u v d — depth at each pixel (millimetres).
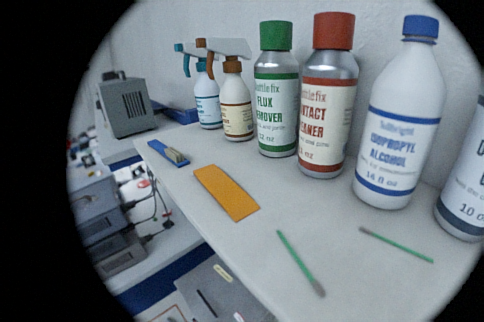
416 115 151
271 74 249
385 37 222
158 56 781
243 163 297
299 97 350
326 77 196
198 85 390
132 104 534
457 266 139
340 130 225
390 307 119
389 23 212
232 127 352
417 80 143
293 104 280
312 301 126
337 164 251
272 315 577
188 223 845
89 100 1951
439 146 225
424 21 130
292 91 268
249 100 348
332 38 185
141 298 718
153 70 895
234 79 324
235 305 550
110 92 473
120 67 1667
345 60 192
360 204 216
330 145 233
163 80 832
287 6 295
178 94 755
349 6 234
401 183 184
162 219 859
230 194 223
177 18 554
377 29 224
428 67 141
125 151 478
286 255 160
